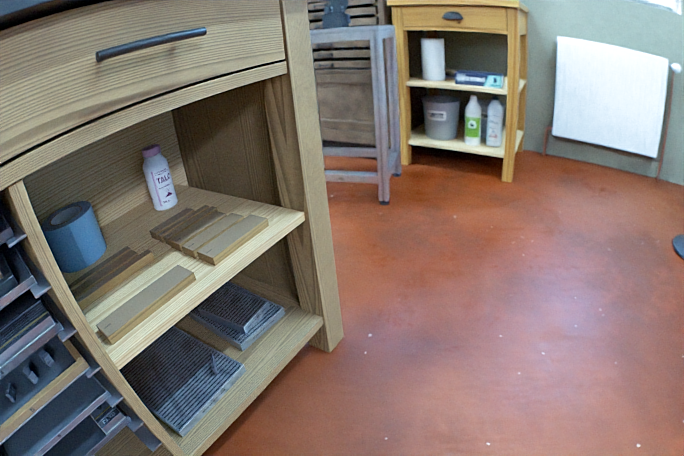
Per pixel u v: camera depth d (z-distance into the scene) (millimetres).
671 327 810
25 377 363
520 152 2130
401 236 1422
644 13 1328
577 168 1884
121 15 330
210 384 693
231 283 990
